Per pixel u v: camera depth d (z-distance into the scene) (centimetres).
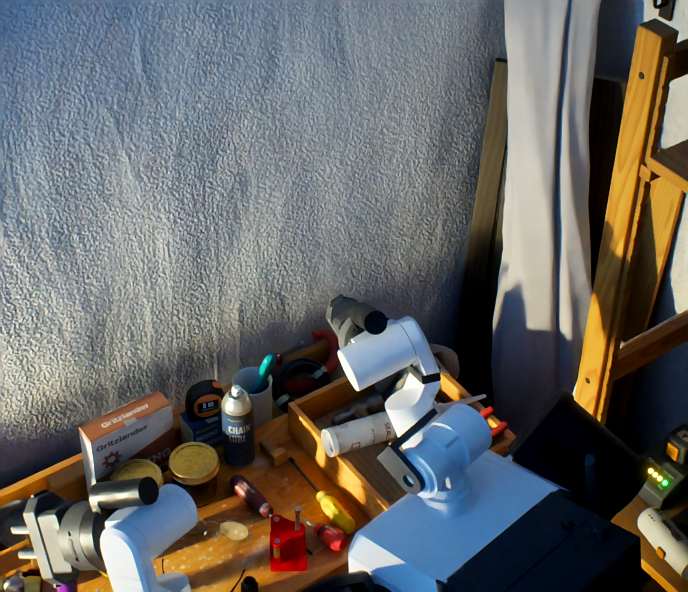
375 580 159.4
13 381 231.4
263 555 225.6
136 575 163.0
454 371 256.1
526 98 249.5
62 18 199.4
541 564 153.8
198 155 228.8
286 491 236.6
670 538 216.1
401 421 194.9
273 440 246.3
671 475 226.2
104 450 229.9
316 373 260.6
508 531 159.0
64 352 234.0
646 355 219.2
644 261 268.2
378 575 158.7
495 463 170.0
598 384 212.7
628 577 155.9
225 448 239.7
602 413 216.7
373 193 259.1
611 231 197.1
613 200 194.3
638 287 271.7
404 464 156.4
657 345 219.5
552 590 150.1
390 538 161.0
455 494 161.0
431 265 280.9
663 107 182.2
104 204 222.7
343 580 153.7
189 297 244.9
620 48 258.1
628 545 154.3
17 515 238.7
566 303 258.5
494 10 251.9
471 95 260.4
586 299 259.3
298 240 253.3
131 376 246.7
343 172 250.9
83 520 170.5
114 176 220.7
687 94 247.2
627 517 225.9
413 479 156.4
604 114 255.6
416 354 192.8
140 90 214.4
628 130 186.6
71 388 239.6
